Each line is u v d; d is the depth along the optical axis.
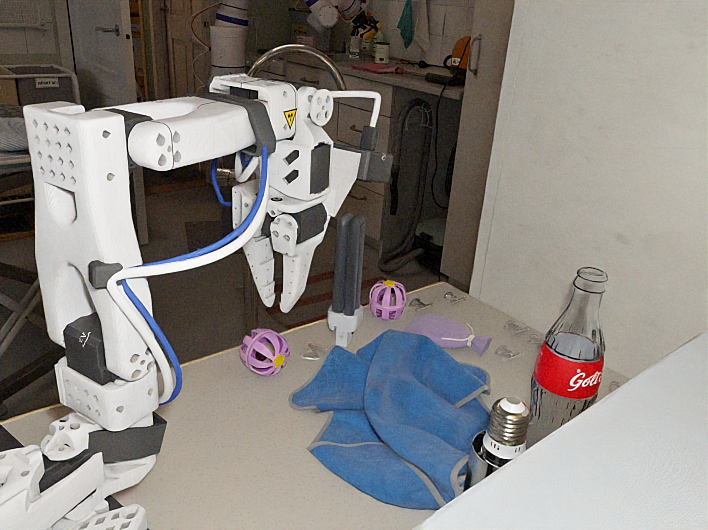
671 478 0.346
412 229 3.193
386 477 0.476
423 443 0.485
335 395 0.580
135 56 6.399
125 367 0.327
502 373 0.646
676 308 0.598
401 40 3.517
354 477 0.480
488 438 0.428
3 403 1.867
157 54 4.612
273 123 0.388
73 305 0.349
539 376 0.494
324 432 0.539
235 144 0.351
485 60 2.367
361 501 0.473
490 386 0.623
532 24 0.656
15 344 2.247
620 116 0.602
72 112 0.307
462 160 2.565
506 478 0.338
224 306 2.604
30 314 1.610
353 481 0.479
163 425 0.384
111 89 2.964
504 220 0.741
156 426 0.379
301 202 0.437
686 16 0.537
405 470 0.480
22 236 3.114
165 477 0.483
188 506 0.458
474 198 2.557
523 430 0.416
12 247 3.015
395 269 2.949
